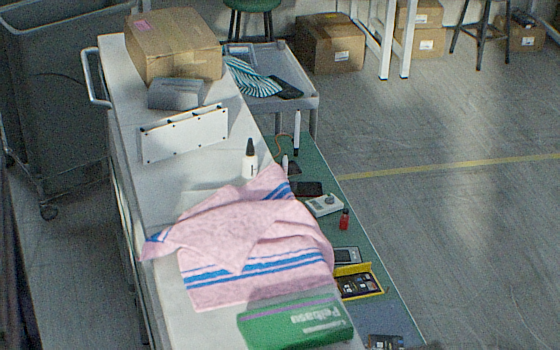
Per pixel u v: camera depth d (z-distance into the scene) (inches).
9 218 49.01
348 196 146.21
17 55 119.40
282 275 61.16
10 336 39.70
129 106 77.76
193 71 79.60
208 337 56.87
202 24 82.07
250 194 67.67
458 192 148.32
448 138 160.98
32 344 60.75
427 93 173.37
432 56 184.97
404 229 140.24
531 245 138.60
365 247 88.95
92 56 124.44
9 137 141.99
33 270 130.95
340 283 84.27
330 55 174.18
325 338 54.55
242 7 159.80
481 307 127.55
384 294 83.94
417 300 128.20
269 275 61.12
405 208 144.34
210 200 64.87
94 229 138.29
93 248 134.89
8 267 43.48
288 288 60.21
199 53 78.53
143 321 116.85
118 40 87.82
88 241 136.10
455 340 122.48
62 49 120.61
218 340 56.70
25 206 142.55
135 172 70.09
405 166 153.42
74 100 127.97
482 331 123.94
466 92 174.62
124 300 126.58
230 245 60.74
